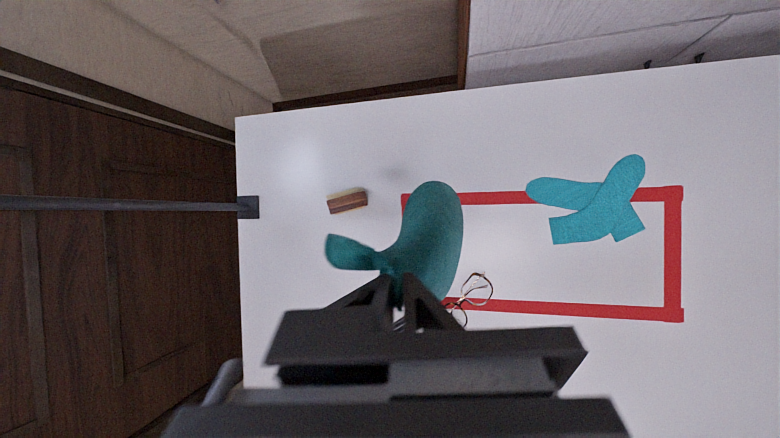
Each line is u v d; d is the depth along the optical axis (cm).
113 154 74.3
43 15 61.5
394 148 57.5
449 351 6.8
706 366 46.0
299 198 63.1
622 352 48.8
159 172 85.5
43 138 61.4
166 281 86.8
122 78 76.5
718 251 45.1
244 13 78.8
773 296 43.6
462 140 54.2
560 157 50.3
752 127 43.6
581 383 50.5
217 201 106.7
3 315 54.9
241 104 120.0
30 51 59.5
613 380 49.3
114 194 74.2
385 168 58.1
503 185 52.7
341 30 87.9
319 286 62.5
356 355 6.9
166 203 46.3
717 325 45.5
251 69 108.5
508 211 52.6
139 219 80.0
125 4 73.4
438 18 84.2
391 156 57.7
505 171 52.6
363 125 58.9
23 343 57.4
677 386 47.0
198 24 82.3
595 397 5.7
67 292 64.4
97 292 69.9
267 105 137.0
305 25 84.9
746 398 44.8
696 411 46.5
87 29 69.2
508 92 52.0
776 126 42.9
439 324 10.3
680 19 42.7
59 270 63.2
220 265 107.0
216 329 104.2
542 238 51.4
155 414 82.1
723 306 45.2
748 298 44.4
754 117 43.5
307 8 78.0
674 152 46.2
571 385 50.9
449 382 6.4
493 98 52.7
